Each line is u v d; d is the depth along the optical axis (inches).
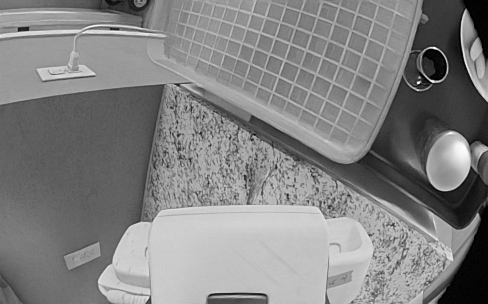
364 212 12.07
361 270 4.94
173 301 2.93
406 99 13.07
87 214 19.55
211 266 2.93
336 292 5.05
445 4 9.28
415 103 12.67
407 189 11.77
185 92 19.47
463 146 7.43
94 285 25.17
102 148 17.96
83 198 18.44
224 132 17.25
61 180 15.88
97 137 17.11
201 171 19.24
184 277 2.96
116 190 21.34
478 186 8.90
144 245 6.84
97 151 17.68
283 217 3.10
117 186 21.22
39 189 14.43
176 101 19.55
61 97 13.30
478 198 8.32
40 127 12.86
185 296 2.92
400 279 10.49
